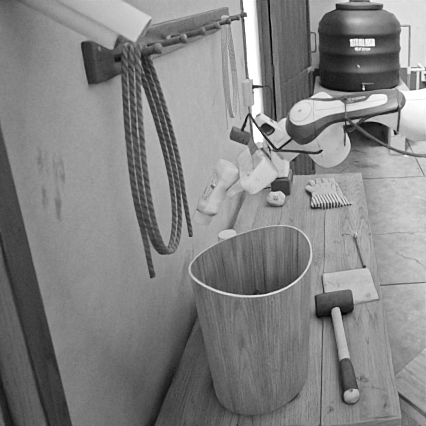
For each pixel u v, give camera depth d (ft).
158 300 3.372
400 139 15.222
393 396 3.215
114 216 2.732
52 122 2.150
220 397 3.117
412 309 8.126
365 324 3.889
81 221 2.375
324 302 3.910
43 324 2.033
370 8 14.470
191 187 4.215
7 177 1.832
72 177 2.303
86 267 2.412
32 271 1.968
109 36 1.888
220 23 4.539
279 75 10.019
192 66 4.335
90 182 2.472
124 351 2.817
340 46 14.256
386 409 3.117
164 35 3.463
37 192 2.029
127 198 2.909
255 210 5.809
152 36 3.230
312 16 16.970
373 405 3.145
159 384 3.352
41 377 2.011
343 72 14.410
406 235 10.500
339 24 14.109
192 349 3.612
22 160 1.937
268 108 10.235
